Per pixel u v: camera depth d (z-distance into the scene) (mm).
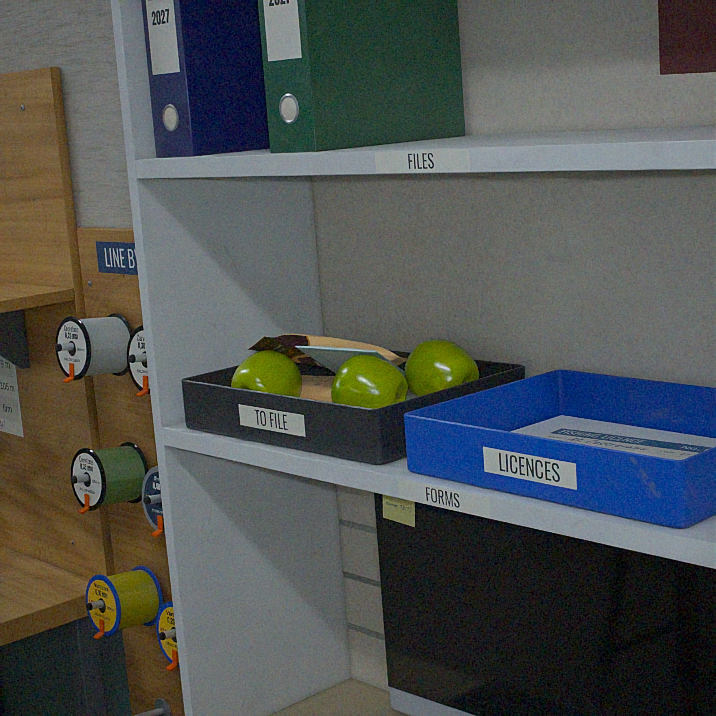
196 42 1521
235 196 1684
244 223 1697
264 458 1500
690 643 1309
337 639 1871
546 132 1456
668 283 1395
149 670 2289
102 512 2321
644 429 1410
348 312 1761
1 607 2276
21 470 2496
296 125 1395
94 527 2339
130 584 2176
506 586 1466
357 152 1304
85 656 2340
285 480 1781
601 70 1406
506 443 1251
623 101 1394
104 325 2101
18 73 2252
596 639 1391
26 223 2320
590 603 1388
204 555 1699
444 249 1617
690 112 1339
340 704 1814
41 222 2283
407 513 1551
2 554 2560
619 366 1460
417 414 1364
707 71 1315
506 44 1491
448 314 1631
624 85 1389
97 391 2246
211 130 1546
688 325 1386
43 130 2226
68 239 2230
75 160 2208
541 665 1451
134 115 1572
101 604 2168
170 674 2242
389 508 1571
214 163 1470
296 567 1807
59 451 2380
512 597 1463
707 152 1026
